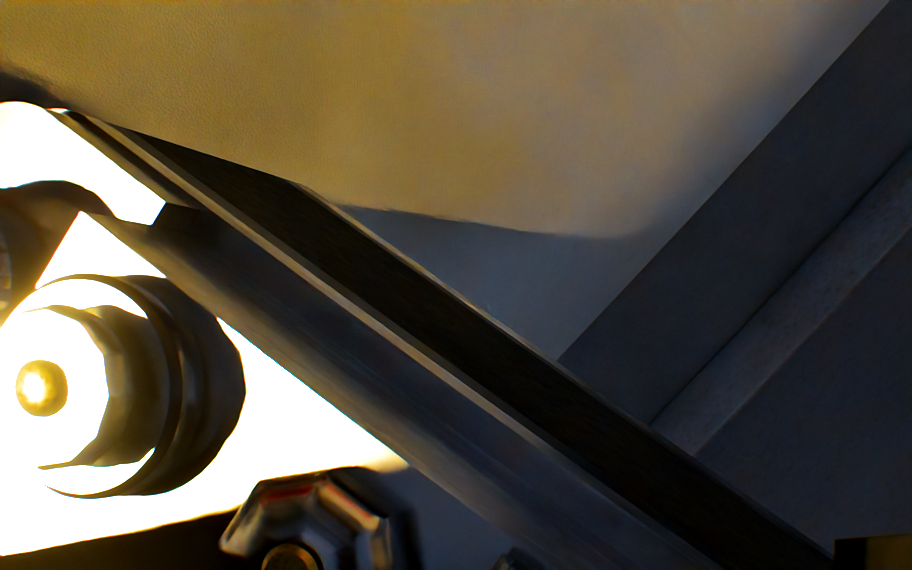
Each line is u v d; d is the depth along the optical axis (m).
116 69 0.311
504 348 0.167
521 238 0.408
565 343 0.460
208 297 0.111
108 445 0.100
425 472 0.102
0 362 0.100
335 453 0.103
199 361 0.106
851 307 1.461
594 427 0.151
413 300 0.157
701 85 0.406
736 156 0.443
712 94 0.412
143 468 0.102
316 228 0.163
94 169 0.126
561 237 0.417
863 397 1.404
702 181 0.438
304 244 0.146
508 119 0.376
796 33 0.414
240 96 0.331
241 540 0.099
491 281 0.414
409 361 0.124
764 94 0.426
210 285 0.116
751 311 1.530
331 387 0.109
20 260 0.126
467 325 0.165
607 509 0.118
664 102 0.402
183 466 0.107
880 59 1.378
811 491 1.397
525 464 0.120
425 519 0.101
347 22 0.332
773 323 1.510
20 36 0.294
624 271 0.449
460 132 0.370
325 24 0.330
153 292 0.107
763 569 0.132
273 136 0.343
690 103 0.409
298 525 0.097
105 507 0.109
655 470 0.149
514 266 0.415
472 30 0.351
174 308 0.107
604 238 0.429
